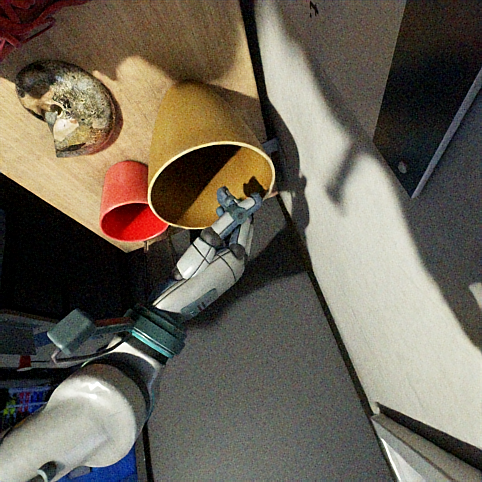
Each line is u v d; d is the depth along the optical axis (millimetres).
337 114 211
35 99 337
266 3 285
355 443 527
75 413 227
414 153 128
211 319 685
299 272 674
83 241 860
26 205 989
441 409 218
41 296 822
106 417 231
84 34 308
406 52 110
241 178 405
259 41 376
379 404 464
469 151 105
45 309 801
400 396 320
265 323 650
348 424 541
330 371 581
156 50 340
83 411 228
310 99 259
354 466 515
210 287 281
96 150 435
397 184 163
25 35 246
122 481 587
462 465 196
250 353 634
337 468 520
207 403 617
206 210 410
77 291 796
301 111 301
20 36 242
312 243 550
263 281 688
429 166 121
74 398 233
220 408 607
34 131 385
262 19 322
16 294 848
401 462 385
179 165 418
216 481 560
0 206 1023
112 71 347
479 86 88
